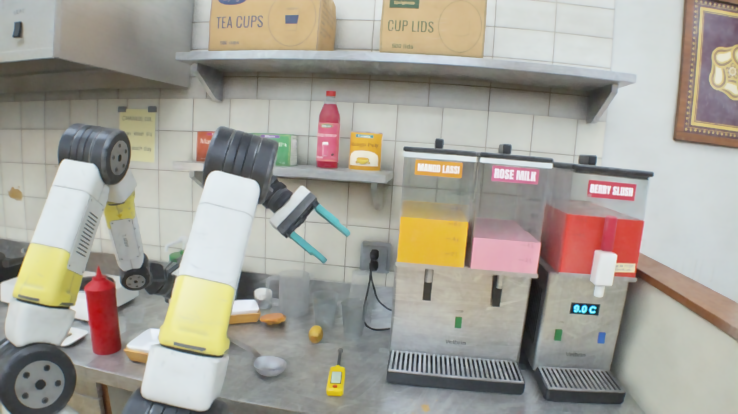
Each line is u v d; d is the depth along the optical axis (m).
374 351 1.178
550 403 0.949
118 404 1.036
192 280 0.510
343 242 1.466
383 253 1.414
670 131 1.284
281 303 1.483
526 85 1.314
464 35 1.105
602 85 1.158
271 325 1.295
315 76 1.385
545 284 1.046
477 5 1.088
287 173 1.209
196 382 0.469
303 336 1.239
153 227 1.543
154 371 0.464
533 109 1.325
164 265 1.558
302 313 1.410
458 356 1.101
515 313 1.071
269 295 1.418
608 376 1.008
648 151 1.304
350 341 1.230
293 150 1.300
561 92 1.305
